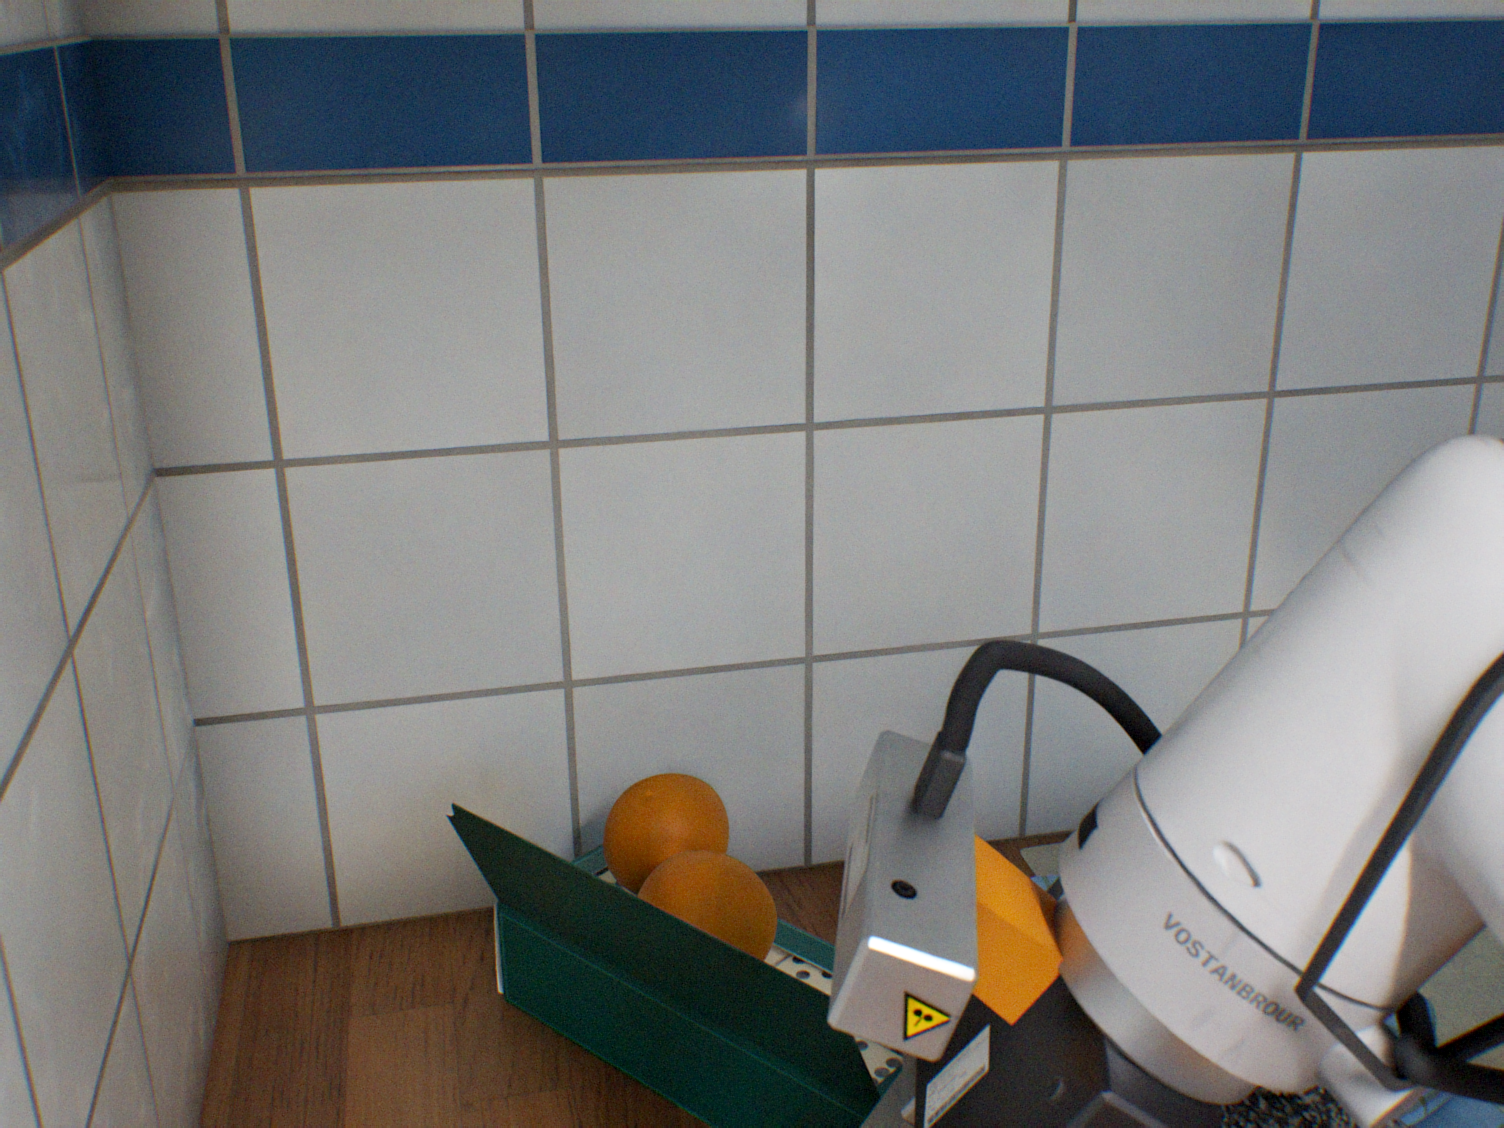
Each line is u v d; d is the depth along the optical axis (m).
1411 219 0.674
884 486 0.661
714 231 0.605
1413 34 0.642
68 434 0.452
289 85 0.551
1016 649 0.346
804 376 0.635
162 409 0.581
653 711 0.673
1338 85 0.642
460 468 0.615
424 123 0.566
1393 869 0.296
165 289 0.567
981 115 0.612
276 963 0.652
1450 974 0.637
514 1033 0.607
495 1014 0.619
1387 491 0.313
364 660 0.634
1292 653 0.310
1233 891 0.309
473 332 0.598
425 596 0.631
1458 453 0.300
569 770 0.674
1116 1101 0.317
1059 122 0.620
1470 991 0.626
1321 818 0.299
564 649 0.653
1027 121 0.617
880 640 0.686
